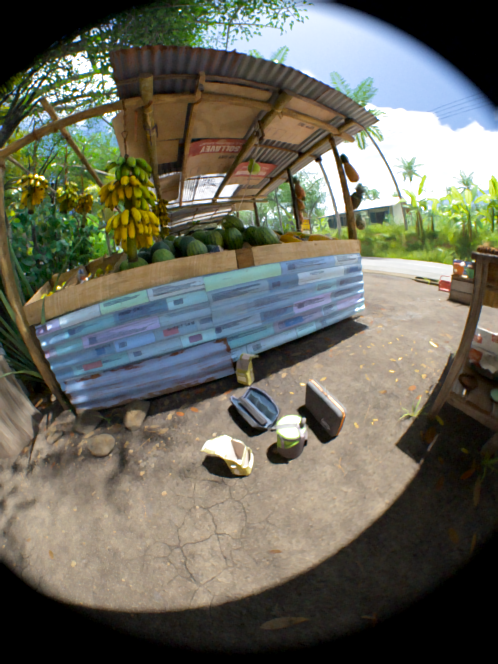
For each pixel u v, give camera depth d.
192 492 0.475
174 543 0.278
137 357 0.999
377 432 0.540
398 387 0.707
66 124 0.354
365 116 0.739
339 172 1.244
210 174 2.015
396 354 0.949
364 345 1.155
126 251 0.909
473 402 0.267
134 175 0.658
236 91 0.616
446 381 0.393
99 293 0.865
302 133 1.176
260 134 1.013
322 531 0.273
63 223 2.088
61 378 0.829
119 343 0.955
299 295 1.292
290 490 0.441
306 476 0.477
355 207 1.389
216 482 0.514
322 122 0.907
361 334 1.306
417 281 2.484
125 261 0.991
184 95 0.549
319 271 1.305
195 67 0.368
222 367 1.131
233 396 0.901
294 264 1.213
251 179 2.322
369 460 0.445
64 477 0.424
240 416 0.830
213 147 1.354
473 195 2.379
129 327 0.957
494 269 0.175
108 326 0.902
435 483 0.226
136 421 0.802
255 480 0.505
